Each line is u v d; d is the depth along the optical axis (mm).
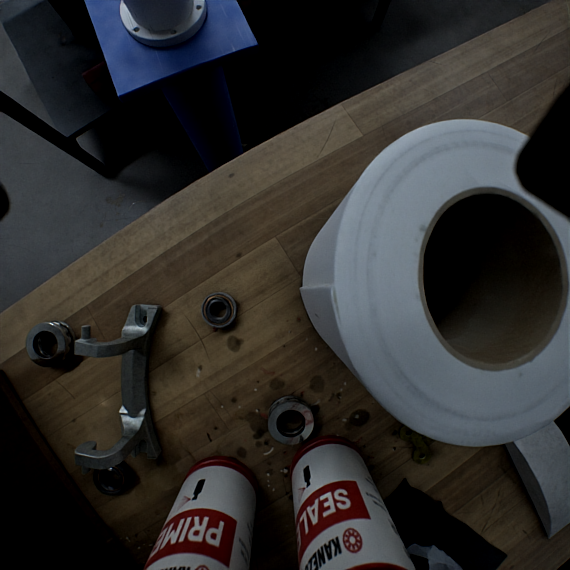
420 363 76
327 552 96
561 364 79
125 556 163
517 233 92
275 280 182
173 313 177
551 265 84
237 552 113
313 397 180
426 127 81
